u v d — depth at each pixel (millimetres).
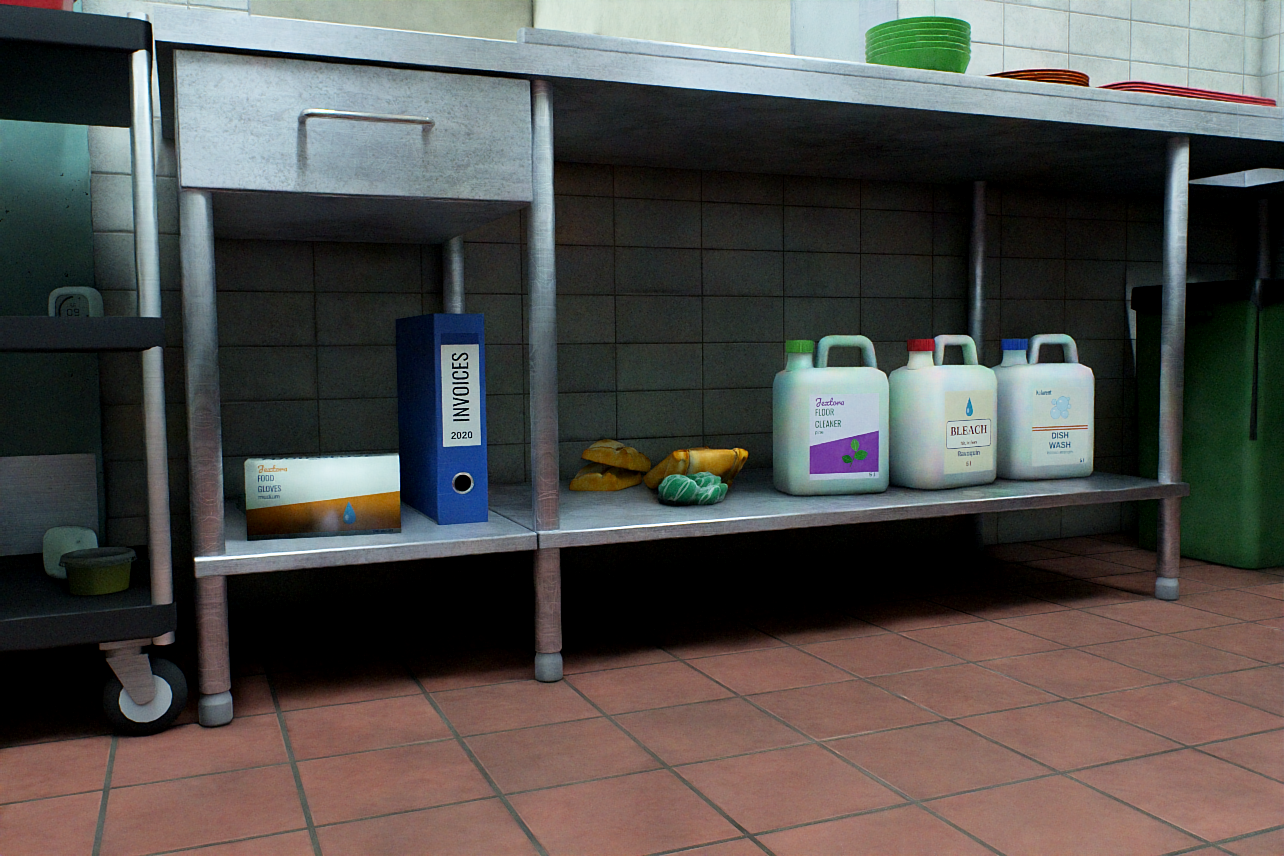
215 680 1441
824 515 1774
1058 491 1982
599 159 2211
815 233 2471
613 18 7264
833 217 2486
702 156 2190
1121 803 1174
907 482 2048
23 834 1127
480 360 1679
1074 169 2401
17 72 1426
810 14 3012
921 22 1838
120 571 1569
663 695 1559
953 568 2433
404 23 8479
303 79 1423
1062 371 2147
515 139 1536
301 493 1562
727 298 2396
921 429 2011
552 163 1582
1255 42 2957
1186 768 1269
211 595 1433
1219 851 1060
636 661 1731
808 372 1938
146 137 1353
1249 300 2337
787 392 1949
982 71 2620
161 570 1388
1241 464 2376
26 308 1836
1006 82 1837
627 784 1240
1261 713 1455
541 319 1584
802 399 1928
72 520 1880
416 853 1074
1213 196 2862
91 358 1878
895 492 1993
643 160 2228
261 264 2025
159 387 1377
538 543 1595
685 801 1191
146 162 1354
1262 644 1790
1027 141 2067
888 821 1135
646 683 1616
